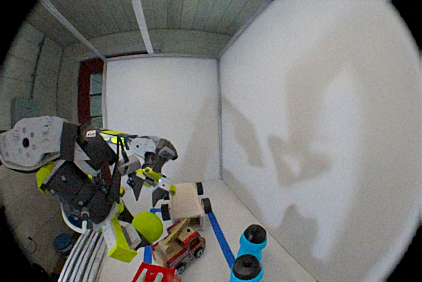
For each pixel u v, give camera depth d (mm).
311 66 276
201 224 511
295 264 293
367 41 109
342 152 223
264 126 520
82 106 1014
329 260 190
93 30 785
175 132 935
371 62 120
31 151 56
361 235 133
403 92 66
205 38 1309
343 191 212
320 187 280
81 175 123
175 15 961
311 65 275
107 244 98
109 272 231
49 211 560
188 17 1019
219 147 1046
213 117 1004
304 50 282
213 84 967
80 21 559
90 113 1075
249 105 615
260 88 517
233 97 775
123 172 164
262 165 549
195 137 985
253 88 566
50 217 542
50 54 565
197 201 556
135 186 294
